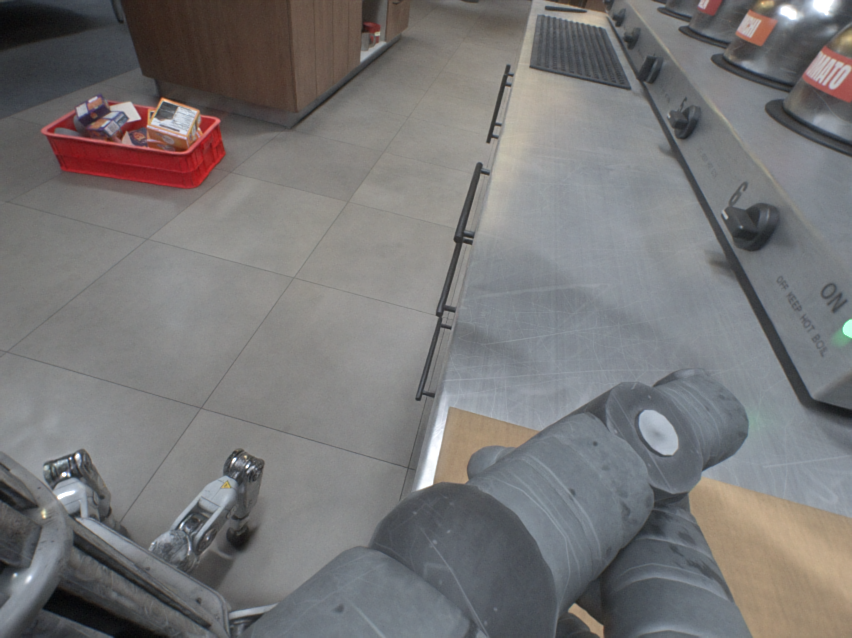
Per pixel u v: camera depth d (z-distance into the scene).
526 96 0.589
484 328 0.259
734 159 0.381
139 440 1.083
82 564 0.352
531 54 0.746
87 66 2.679
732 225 0.318
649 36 0.729
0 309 1.303
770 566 0.178
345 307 1.516
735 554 0.180
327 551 0.967
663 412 0.054
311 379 1.284
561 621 0.084
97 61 2.757
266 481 1.056
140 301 1.403
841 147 0.392
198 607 0.621
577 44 0.855
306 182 2.073
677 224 0.388
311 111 2.678
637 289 0.309
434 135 2.685
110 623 0.409
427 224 1.964
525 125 0.510
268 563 0.934
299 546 0.966
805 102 0.421
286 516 1.006
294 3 2.055
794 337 0.265
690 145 0.472
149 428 1.108
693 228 0.387
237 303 1.457
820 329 0.248
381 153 2.405
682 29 0.765
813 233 0.272
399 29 3.921
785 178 0.326
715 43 0.710
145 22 2.235
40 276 1.418
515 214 0.360
